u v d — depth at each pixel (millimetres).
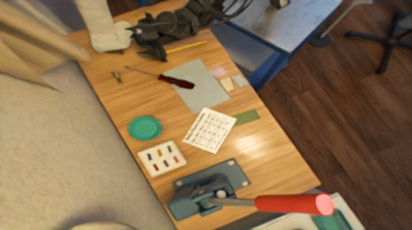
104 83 734
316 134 1557
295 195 270
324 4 826
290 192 678
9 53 334
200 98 726
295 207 260
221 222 663
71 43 431
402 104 1594
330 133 1558
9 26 329
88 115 641
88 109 665
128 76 738
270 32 807
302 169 689
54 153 413
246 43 1326
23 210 292
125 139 703
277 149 699
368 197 1487
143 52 686
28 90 456
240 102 724
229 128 708
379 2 1729
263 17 817
